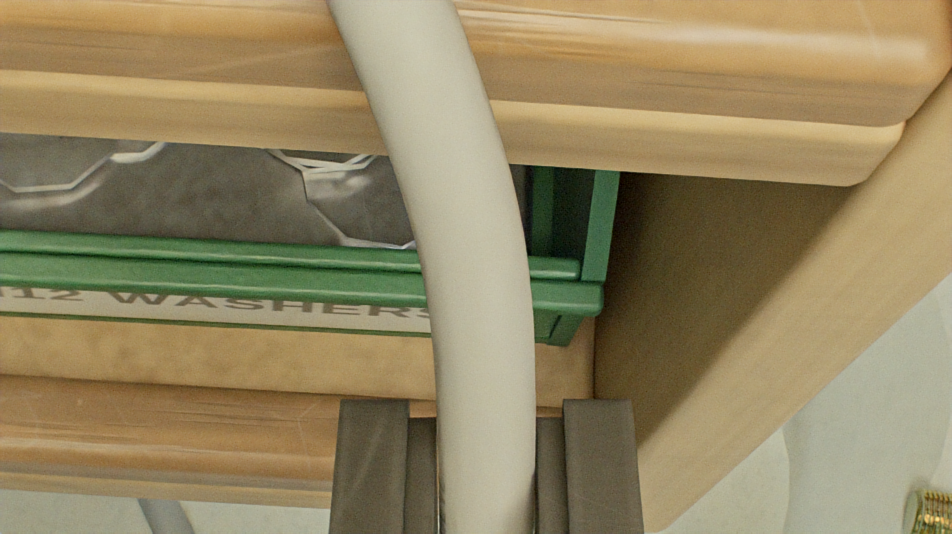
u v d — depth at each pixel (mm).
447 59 146
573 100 170
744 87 166
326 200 337
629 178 323
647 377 296
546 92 168
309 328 339
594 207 302
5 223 333
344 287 305
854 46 162
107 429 322
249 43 161
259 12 159
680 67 163
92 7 158
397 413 177
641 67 163
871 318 227
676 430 283
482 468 170
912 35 162
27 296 324
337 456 173
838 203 199
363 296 305
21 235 303
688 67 163
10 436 320
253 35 160
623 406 178
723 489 690
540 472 173
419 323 332
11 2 158
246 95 173
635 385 306
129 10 158
